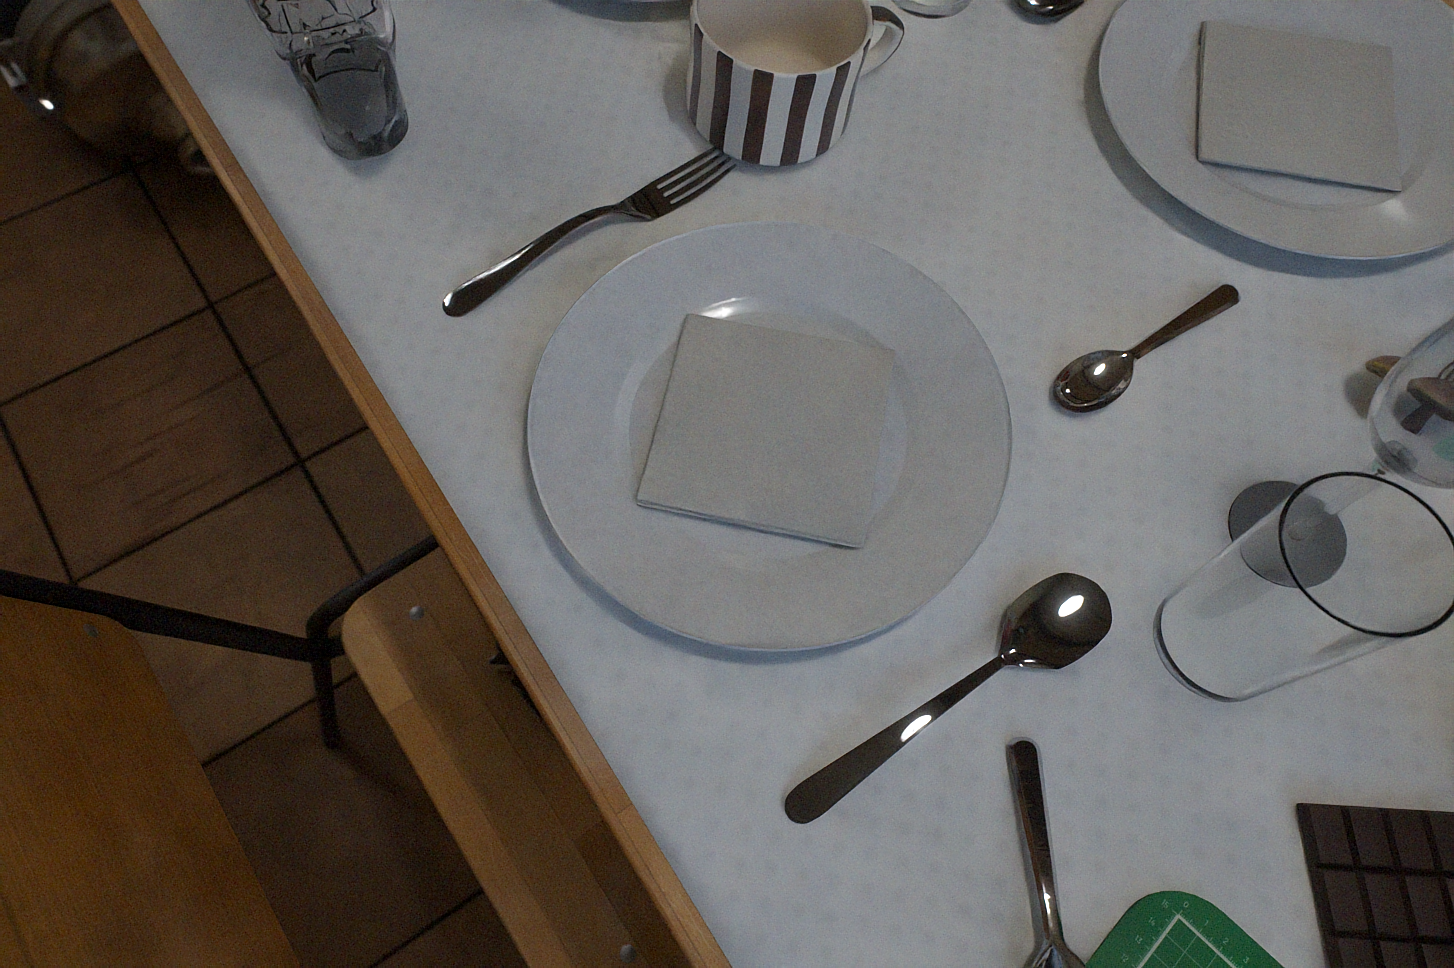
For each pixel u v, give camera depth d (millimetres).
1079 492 516
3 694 453
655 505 498
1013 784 455
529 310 559
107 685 519
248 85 626
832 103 563
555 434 507
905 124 620
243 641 681
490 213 587
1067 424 533
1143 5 638
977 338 530
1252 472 522
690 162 601
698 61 559
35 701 467
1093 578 496
